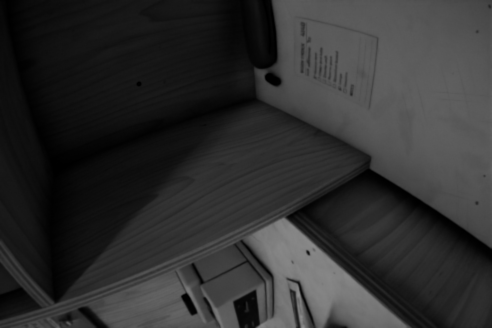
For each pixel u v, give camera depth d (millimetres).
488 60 167
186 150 422
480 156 208
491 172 198
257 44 433
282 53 447
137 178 372
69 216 313
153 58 439
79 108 408
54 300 203
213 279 416
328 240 278
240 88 550
